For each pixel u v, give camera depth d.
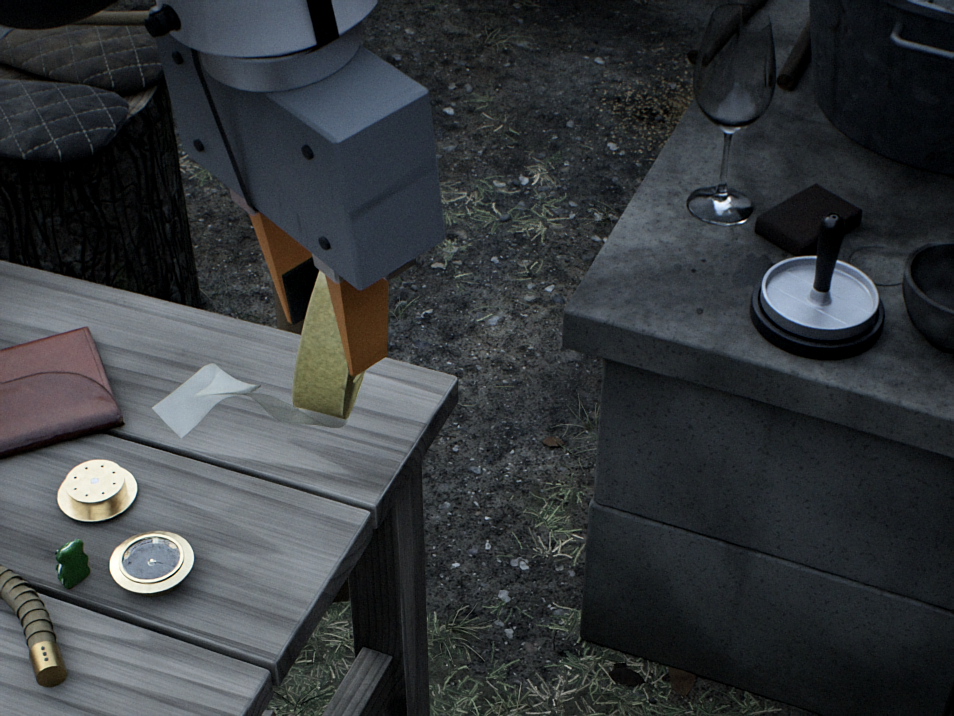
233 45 0.591
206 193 2.605
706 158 1.769
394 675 1.181
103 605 0.901
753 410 1.645
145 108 1.944
